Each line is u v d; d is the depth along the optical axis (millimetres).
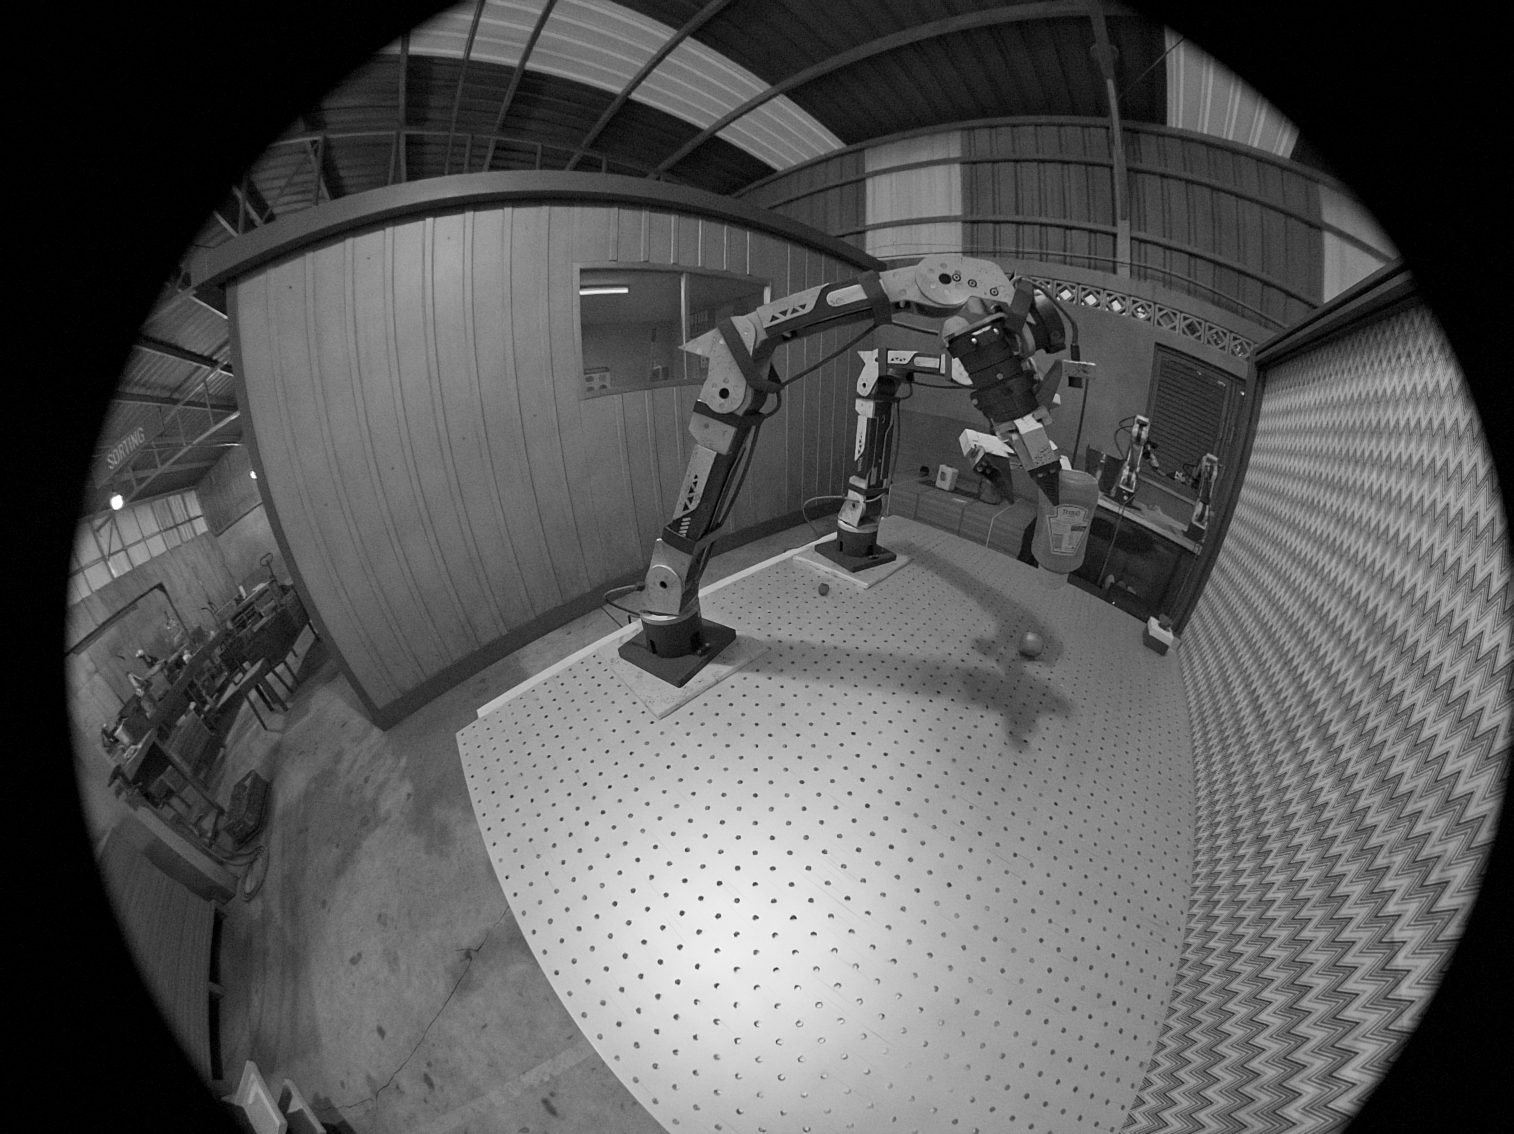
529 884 298
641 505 2065
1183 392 1236
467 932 685
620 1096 430
